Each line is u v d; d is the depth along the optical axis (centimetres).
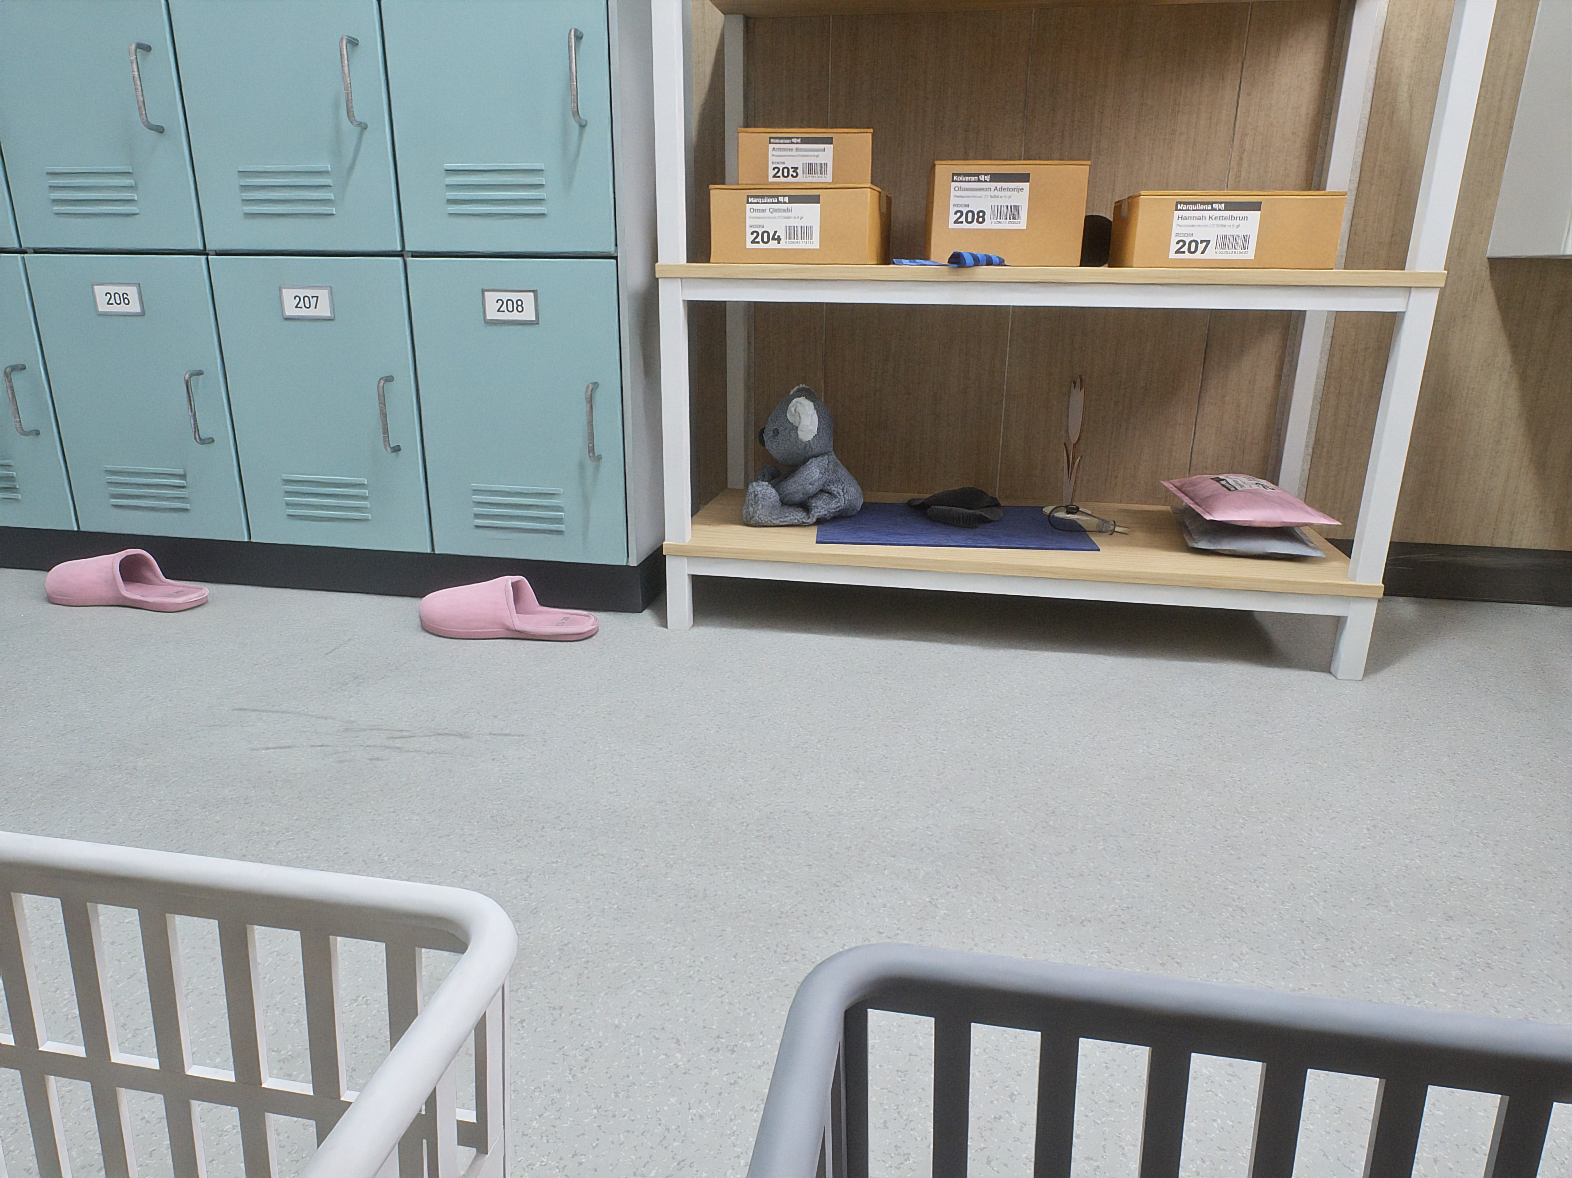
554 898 82.6
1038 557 134.4
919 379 166.1
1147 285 119.3
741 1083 64.1
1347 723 116.2
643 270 141.2
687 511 139.2
